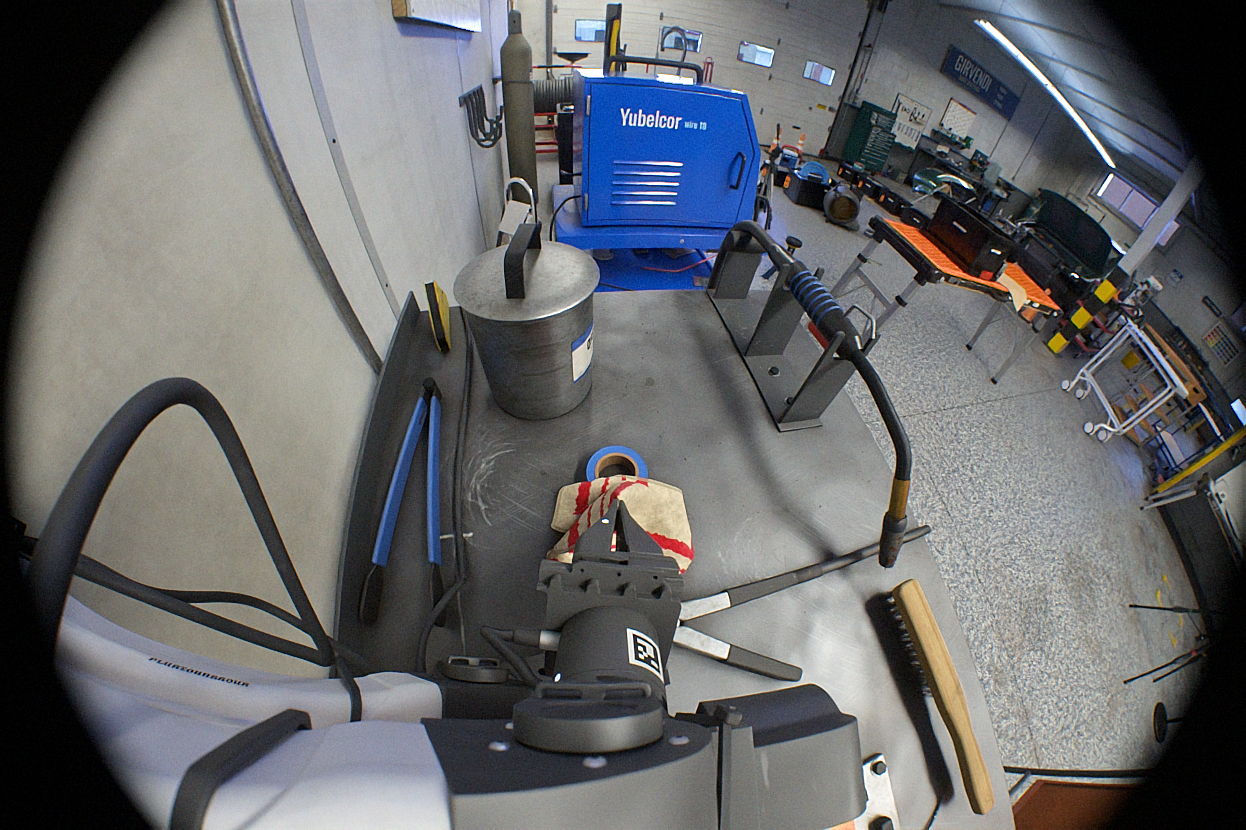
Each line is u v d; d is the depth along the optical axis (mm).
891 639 286
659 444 403
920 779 198
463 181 1233
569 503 344
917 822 171
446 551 311
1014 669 883
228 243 226
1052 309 1311
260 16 154
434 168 879
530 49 1686
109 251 97
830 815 69
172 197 145
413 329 478
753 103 4529
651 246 1087
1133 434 1870
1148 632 819
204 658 75
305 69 266
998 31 1968
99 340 101
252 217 254
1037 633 960
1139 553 1158
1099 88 1784
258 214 262
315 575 342
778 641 287
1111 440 1832
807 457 409
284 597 279
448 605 282
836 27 3390
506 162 2603
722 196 1013
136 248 122
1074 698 740
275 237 298
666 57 3841
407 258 731
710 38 3631
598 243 1044
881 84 4167
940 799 180
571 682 86
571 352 346
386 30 438
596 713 69
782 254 406
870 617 300
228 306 238
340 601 234
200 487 198
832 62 3893
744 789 77
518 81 1803
